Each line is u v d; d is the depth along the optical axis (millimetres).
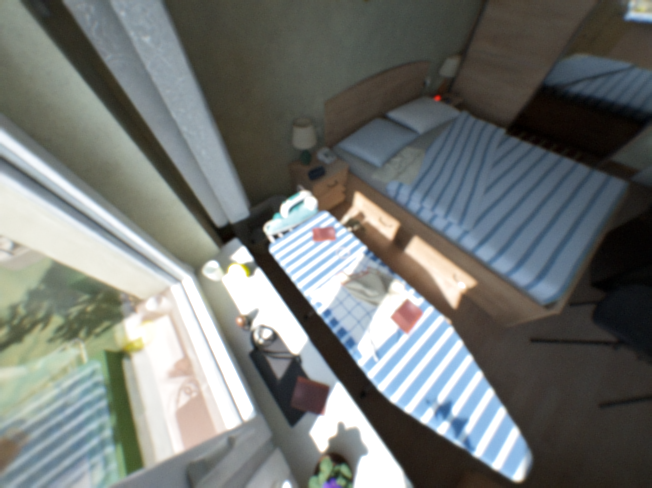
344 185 2099
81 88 454
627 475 1144
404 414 1315
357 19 1555
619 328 1129
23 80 404
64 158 503
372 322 809
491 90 2628
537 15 2075
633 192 2320
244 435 354
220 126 1421
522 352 1486
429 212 1573
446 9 2050
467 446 610
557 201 1575
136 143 617
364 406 1343
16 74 395
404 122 2192
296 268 949
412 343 764
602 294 1700
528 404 1325
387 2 1620
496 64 2474
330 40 1526
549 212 1518
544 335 1543
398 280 892
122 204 640
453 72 2423
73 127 481
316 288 893
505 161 1858
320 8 1357
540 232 1422
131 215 675
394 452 1221
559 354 1473
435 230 1644
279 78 1468
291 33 1342
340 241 1025
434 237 1636
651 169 2282
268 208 2220
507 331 1566
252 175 1832
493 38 2384
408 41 1999
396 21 1777
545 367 1432
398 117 2228
